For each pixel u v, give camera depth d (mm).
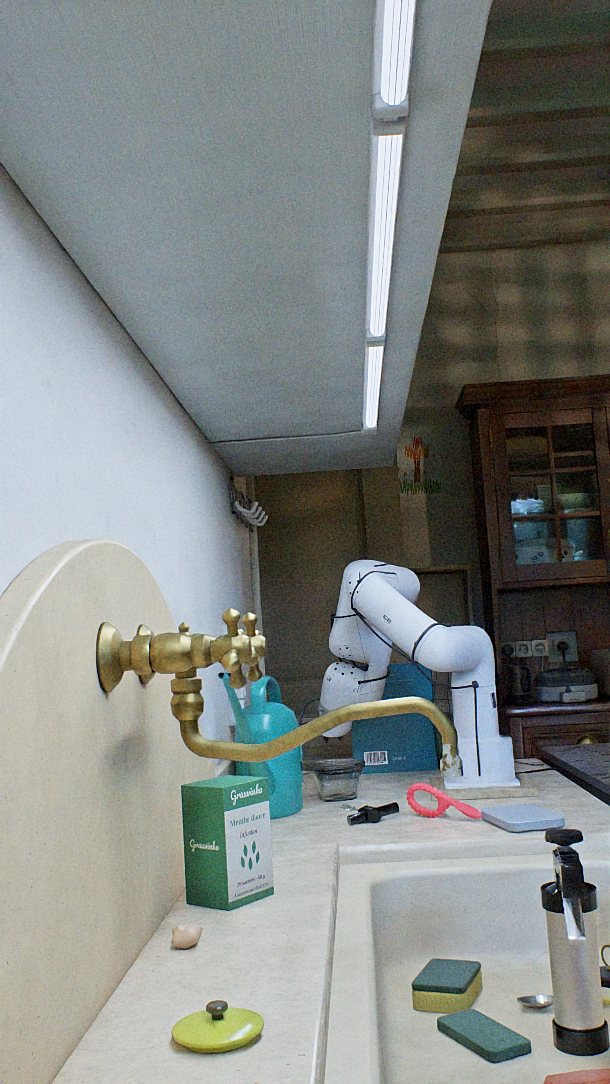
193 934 908
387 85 645
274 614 3303
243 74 653
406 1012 1142
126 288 1024
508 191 3727
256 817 1077
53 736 707
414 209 876
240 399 1517
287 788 1636
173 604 1373
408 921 1287
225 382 1414
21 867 625
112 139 725
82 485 940
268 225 891
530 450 3945
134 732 958
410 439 4204
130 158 755
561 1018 1017
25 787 642
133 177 785
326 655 3299
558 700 3650
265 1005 756
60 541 857
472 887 1291
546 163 3406
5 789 606
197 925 918
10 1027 588
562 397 3862
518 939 1278
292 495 3348
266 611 3302
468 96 696
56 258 902
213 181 800
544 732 3568
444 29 617
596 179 3716
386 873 1294
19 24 587
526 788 1678
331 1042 761
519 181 3693
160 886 1030
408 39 598
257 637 1002
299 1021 720
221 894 1036
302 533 3336
